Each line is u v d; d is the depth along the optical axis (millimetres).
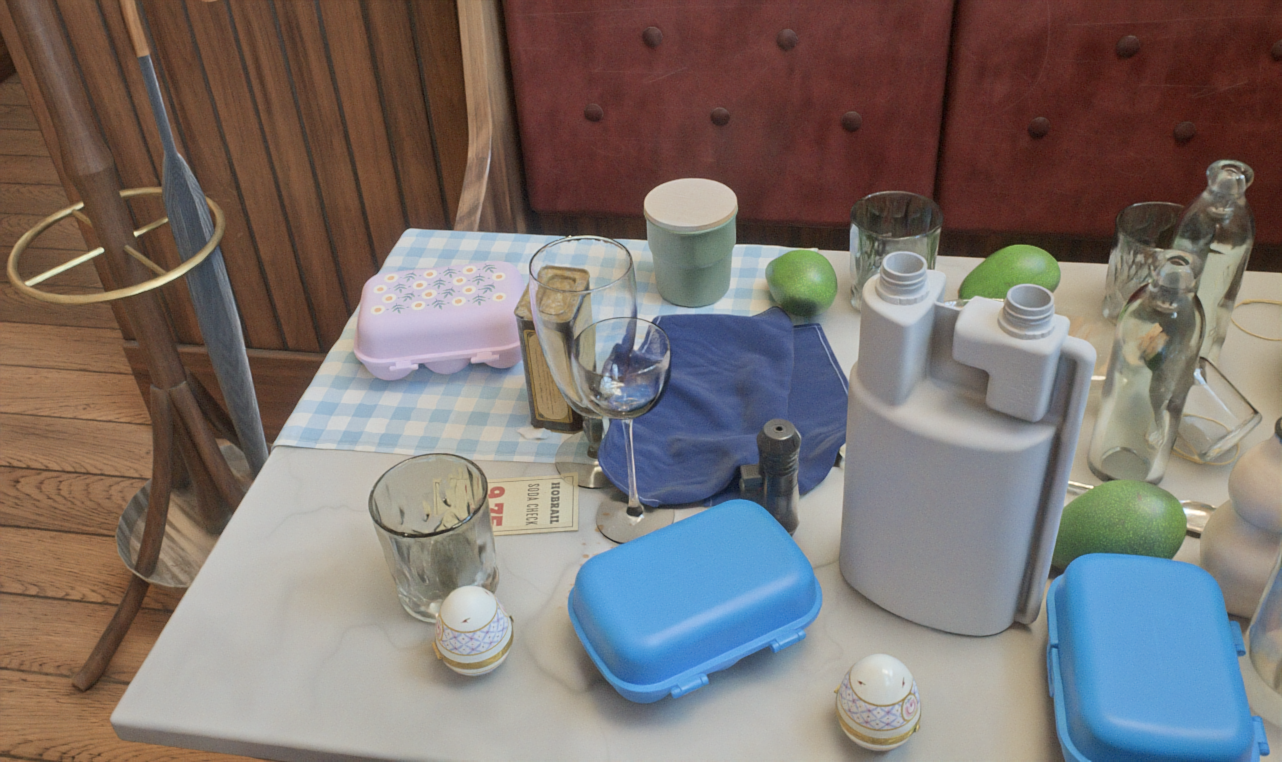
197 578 876
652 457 943
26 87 1777
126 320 2035
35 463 2133
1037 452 696
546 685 785
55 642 1810
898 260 703
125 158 1825
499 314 1003
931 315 698
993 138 1421
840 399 991
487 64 1435
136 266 1512
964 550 748
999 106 1395
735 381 1007
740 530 794
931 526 746
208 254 1472
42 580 1911
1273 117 1347
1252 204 1415
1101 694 680
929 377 728
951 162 1452
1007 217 1481
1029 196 1459
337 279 1899
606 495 920
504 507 913
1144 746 660
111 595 1878
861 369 729
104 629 1824
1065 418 687
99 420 2218
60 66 1348
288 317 1966
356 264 1873
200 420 1651
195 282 1520
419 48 1626
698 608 744
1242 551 762
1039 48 1345
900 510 753
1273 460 731
